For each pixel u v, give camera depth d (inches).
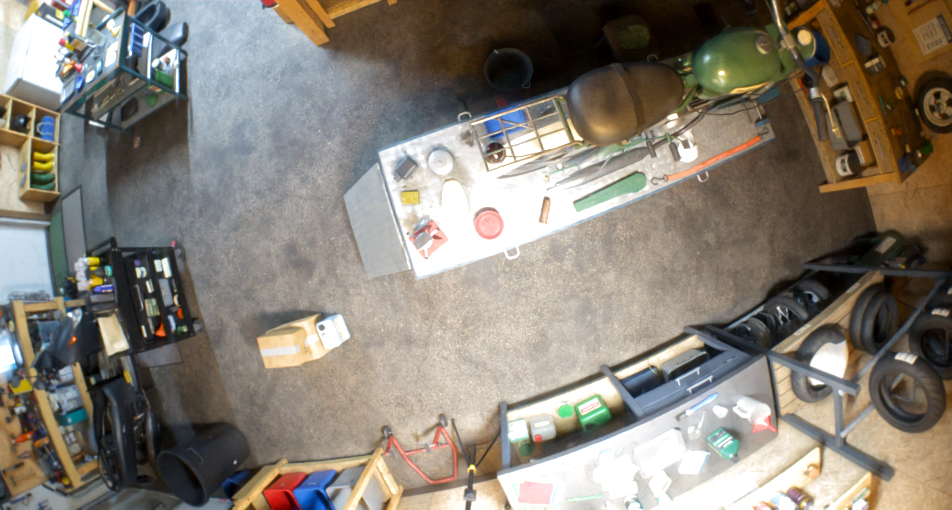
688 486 51.86
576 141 38.03
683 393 60.36
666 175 69.21
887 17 66.98
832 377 42.53
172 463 60.50
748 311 90.90
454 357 89.59
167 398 83.60
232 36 106.07
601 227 95.60
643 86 36.95
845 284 87.64
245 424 83.80
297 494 66.08
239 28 106.57
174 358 86.56
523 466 54.46
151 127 100.53
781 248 94.04
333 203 96.47
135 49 75.37
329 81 102.62
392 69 103.15
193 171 97.81
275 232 94.89
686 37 105.67
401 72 102.97
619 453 53.96
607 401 80.05
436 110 100.98
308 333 80.93
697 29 106.31
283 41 105.25
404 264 67.99
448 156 67.71
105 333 58.92
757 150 99.40
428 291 92.65
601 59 100.05
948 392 28.87
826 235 94.47
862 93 70.73
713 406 55.19
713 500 45.85
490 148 43.86
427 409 86.80
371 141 99.46
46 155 92.97
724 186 97.46
